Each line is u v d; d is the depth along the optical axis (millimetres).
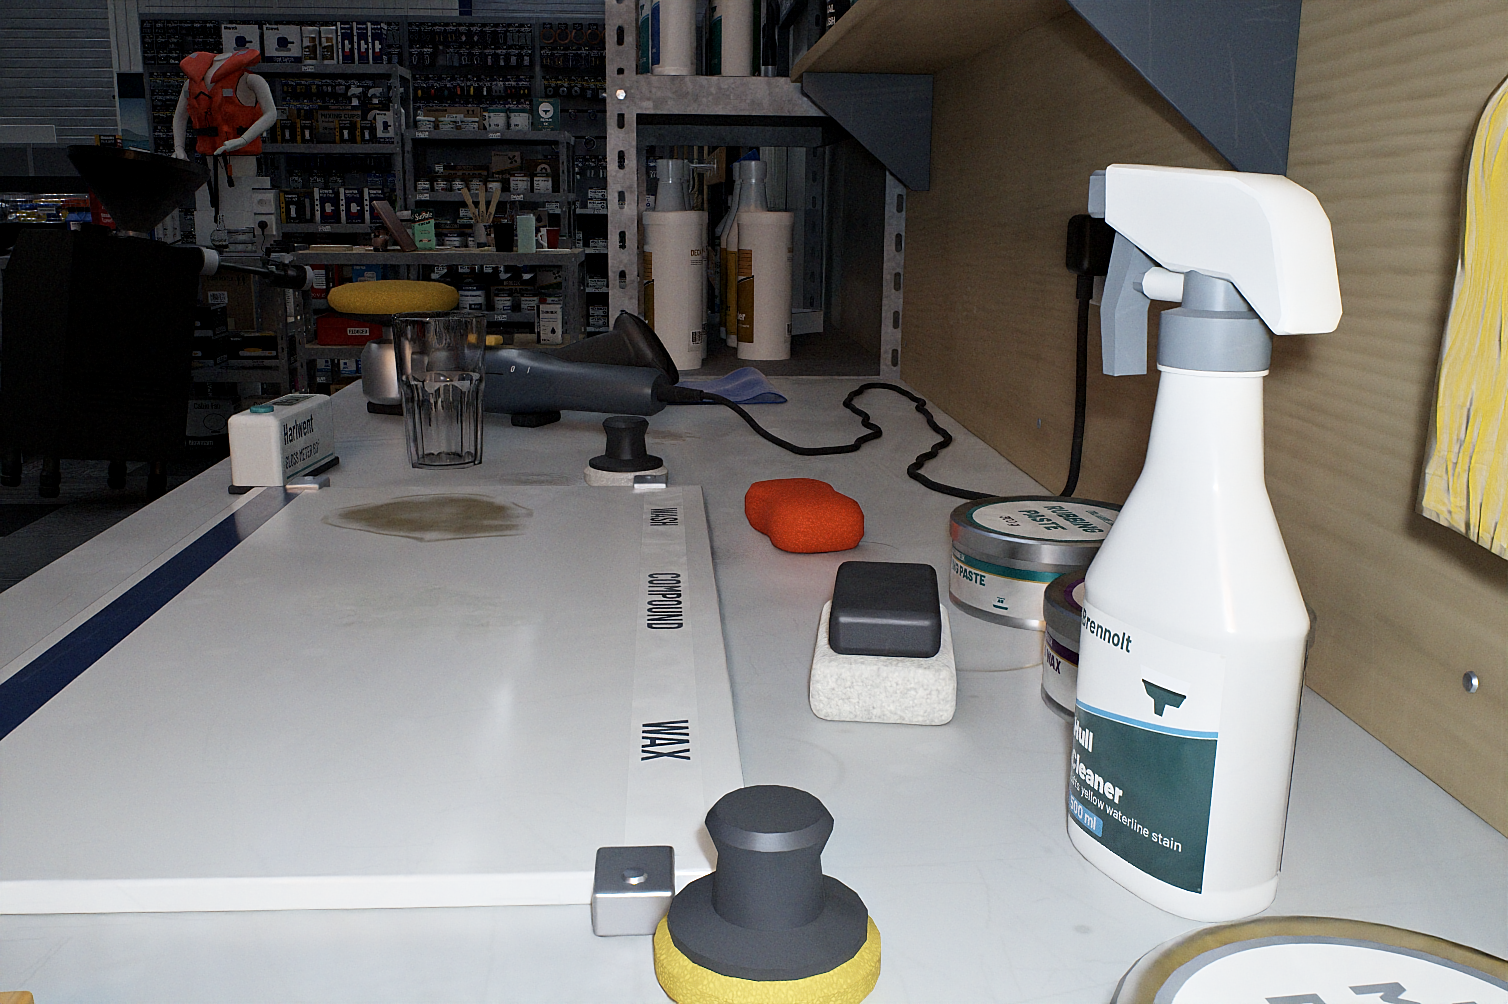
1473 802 499
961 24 1074
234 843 443
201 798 476
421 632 662
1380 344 565
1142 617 421
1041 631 713
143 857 433
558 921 422
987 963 401
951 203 1408
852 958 374
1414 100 536
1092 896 440
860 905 394
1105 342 454
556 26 10105
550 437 1277
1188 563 409
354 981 387
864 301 2223
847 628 582
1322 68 612
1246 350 400
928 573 642
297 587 736
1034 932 418
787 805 384
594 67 10106
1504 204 367
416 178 7455
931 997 383
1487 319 375
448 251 5597
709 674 609
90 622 670
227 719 549
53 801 471
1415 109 535
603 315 10383
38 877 418
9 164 7923
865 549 878
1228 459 406
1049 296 1053
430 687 588
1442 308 518
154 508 971
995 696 619
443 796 481
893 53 1292
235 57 6484
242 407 5883
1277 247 375
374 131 7497
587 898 429
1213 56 632
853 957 374
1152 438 426
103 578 792
